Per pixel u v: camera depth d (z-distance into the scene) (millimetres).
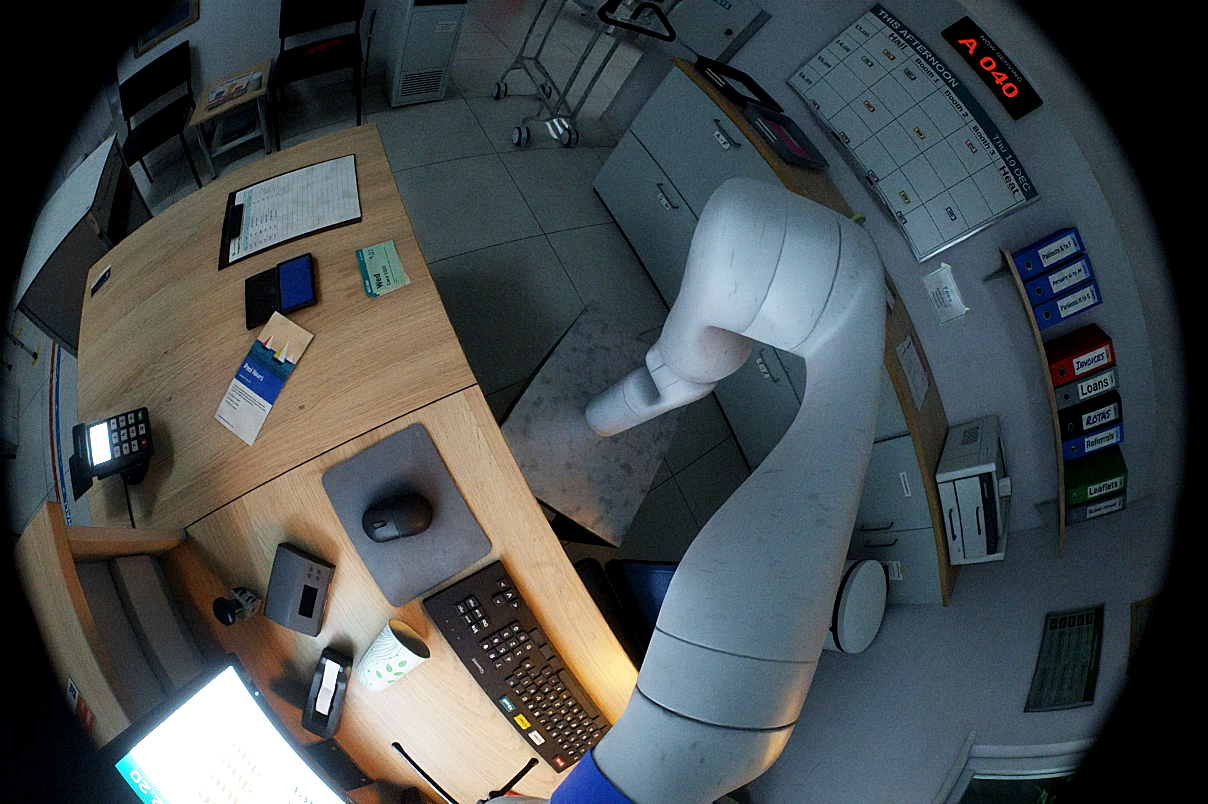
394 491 535
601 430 829
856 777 599
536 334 1520
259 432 458
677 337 328
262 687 347
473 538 568
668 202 1416
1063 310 472
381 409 556
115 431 251
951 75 497
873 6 520
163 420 364
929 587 1045
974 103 497
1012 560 851
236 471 427
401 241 625
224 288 455
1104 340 340
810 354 192
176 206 391
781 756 876
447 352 621
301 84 1106
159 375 368
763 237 157
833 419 142
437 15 986
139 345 343
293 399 495
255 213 492
